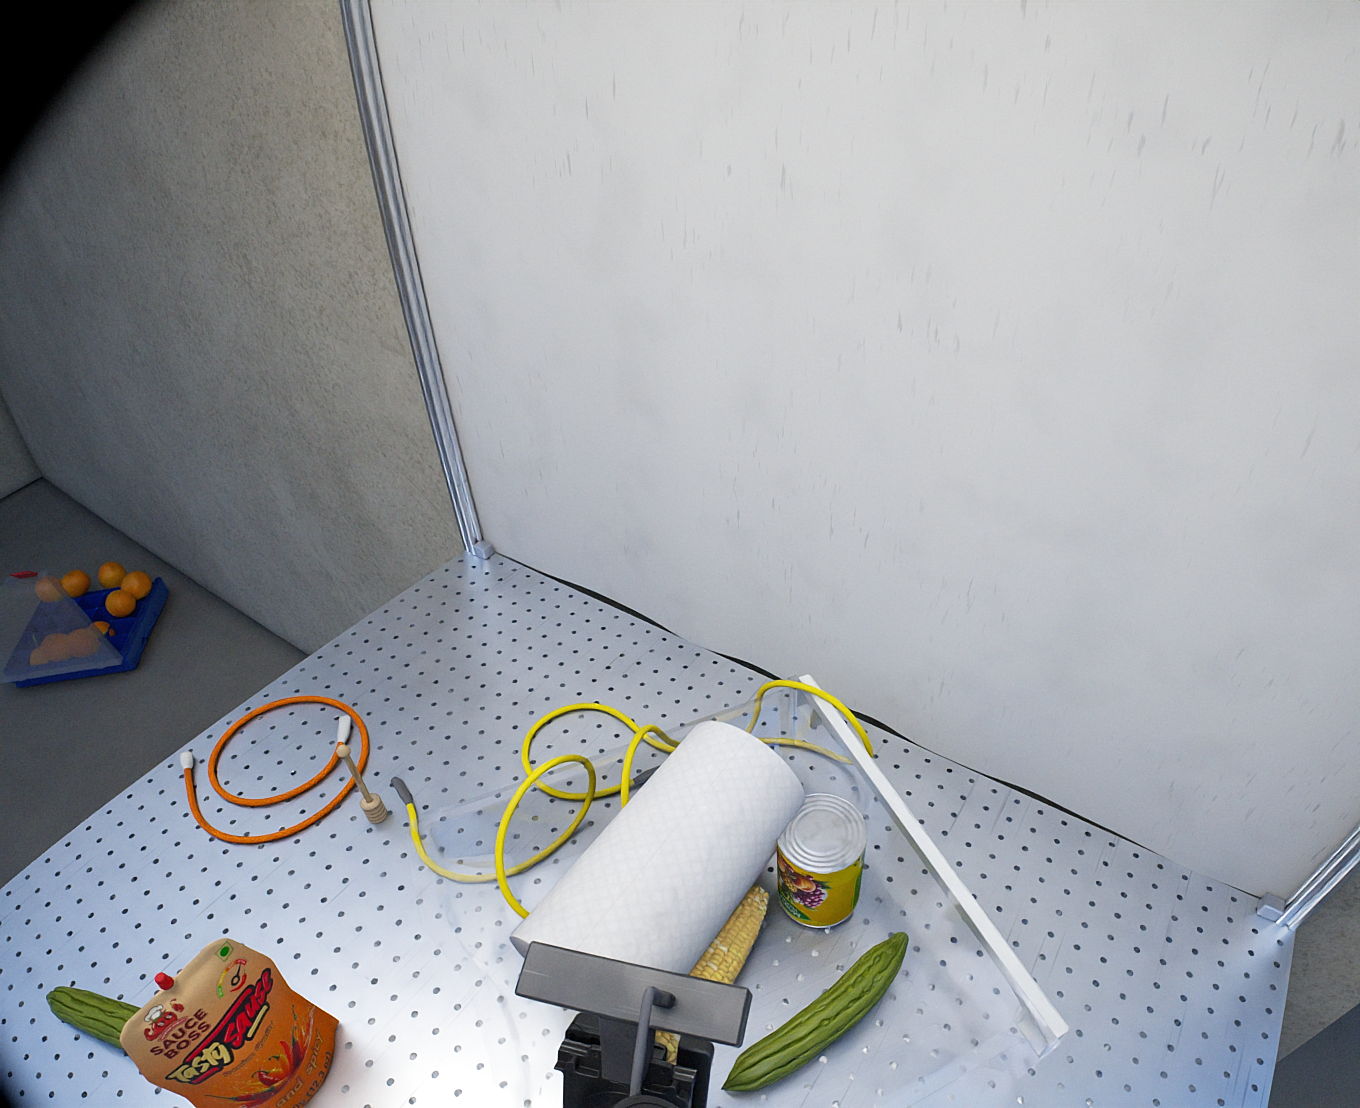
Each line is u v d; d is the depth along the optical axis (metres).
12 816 1.501
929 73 0.482
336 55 0.759
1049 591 0.665
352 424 1.168
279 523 1.534
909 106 0.500
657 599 0.964
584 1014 0.457
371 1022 0.621
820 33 0.496
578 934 0.536
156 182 1.069
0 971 0.601
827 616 0.825
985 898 0.729
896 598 0.767
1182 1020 0.645
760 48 0.524
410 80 0.685
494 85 0.649
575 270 0.732
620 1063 0.412
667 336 0.714
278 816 0.755
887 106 0.506
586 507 0.938
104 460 1.959
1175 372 0.515
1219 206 0.443
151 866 0.701
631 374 0.770
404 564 1.346
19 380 2.045
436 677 0.908
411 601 1.004
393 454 1.156
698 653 0.957
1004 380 0.578
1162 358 0.513
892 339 0.609
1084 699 0.717
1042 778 0.804
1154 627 0.635
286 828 0.746
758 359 0.684
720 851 0.597
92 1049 0.566
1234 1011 0.650
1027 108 0.465
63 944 0.631
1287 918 0.702
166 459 1.685
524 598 1.018
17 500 2.392
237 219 1.017
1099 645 0.675
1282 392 0.484
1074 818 0.800
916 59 0.480
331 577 1.548
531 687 0.903
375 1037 0.606
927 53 0.475
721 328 0.682
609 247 0.694
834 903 0.664
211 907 0.677
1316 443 0.489
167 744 1.684
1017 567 0.666
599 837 0.613
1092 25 0.417
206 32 0.828
